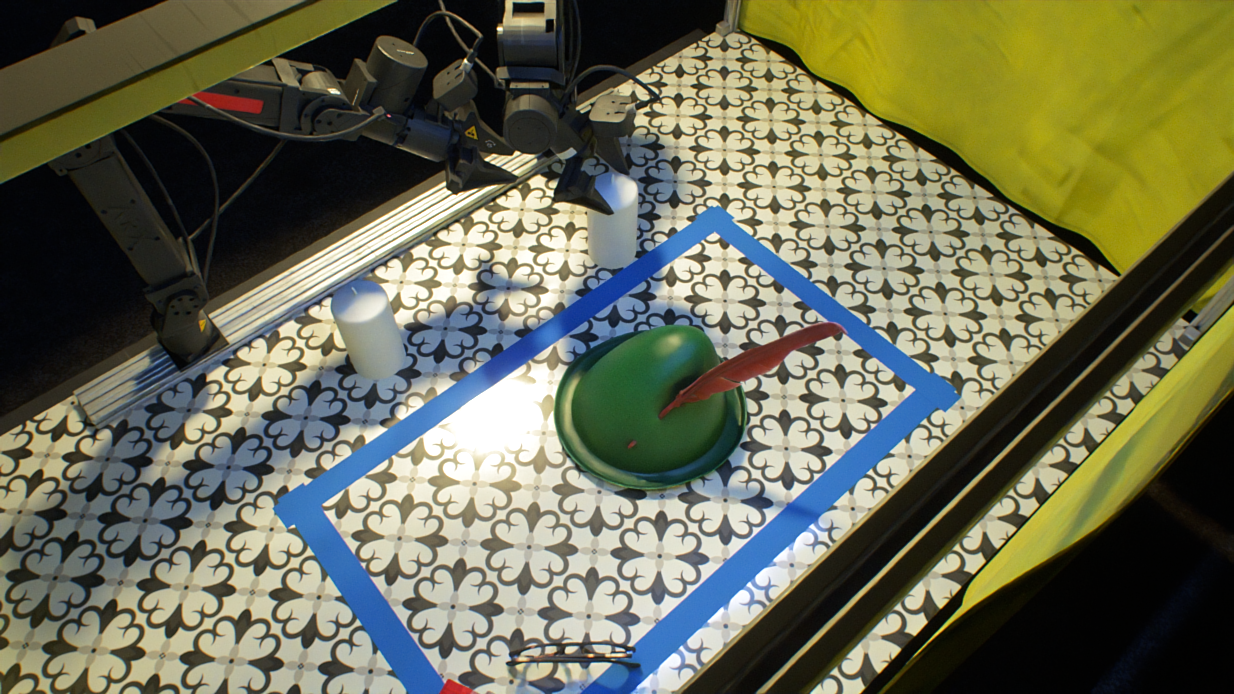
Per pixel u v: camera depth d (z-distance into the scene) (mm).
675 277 1287
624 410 1072
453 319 1242
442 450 1125
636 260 1305
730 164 1419
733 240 1327
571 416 1148
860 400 1170
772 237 1332
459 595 1019
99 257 2228
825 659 212
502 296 1266
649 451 1083
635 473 1104
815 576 224
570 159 1140
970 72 1331
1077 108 1213
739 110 1493
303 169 2407
